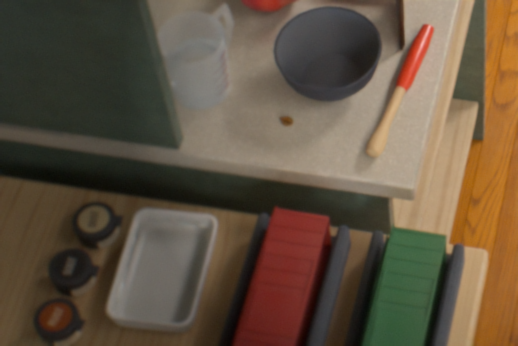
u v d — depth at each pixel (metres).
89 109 1.675
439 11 1.840
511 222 2.665
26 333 1.636
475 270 1.691
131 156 1.733
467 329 1.646
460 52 2.299
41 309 1.622
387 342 1.549
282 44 1.747
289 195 1.748
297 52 1.772
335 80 1.768
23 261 1.690
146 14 1.530
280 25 1.824
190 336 1.637
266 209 1.782
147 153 1.722
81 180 1.801
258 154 1.709
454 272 1.643
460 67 2.606
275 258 1.609
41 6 1.537
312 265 1.605
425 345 1.615
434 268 1.605
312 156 1.709
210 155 1.708
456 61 2.287
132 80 1.615
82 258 1.660
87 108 1.674
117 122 1.686
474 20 2.498
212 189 1.766
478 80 2.627
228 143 1.718
